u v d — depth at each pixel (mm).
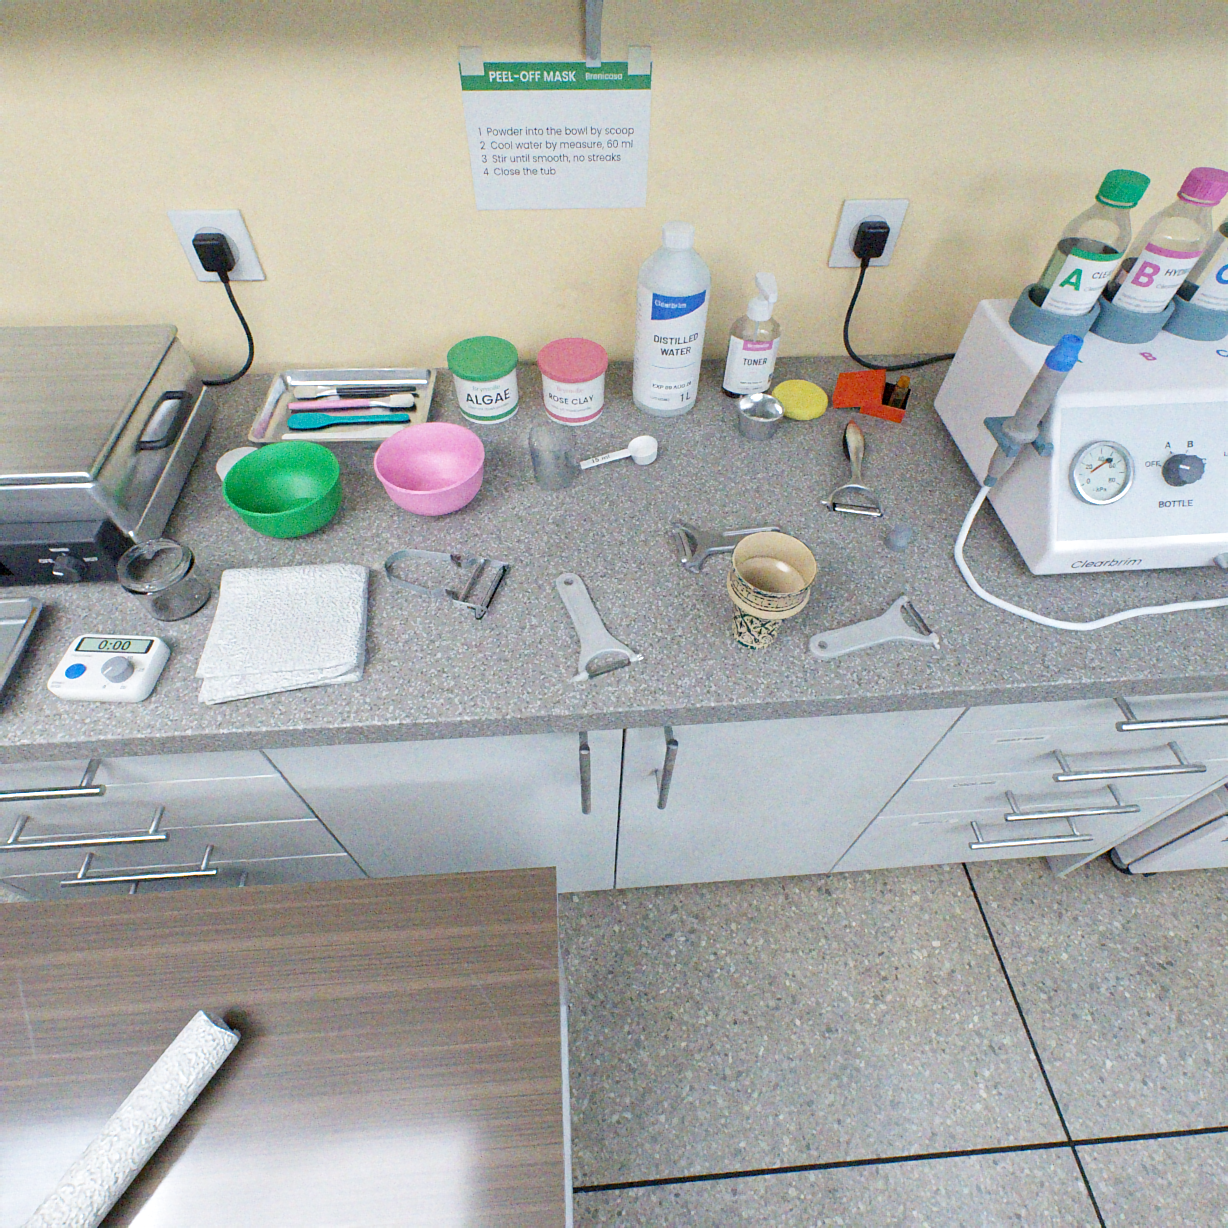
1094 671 696
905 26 747
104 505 691
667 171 839
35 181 802
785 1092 1200
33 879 1013
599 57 740
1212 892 1418
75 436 692
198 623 718
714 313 989
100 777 779
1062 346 634
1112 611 744
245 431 910
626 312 978
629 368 1009
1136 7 750
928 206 894
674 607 739
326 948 666
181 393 795
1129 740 910
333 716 653
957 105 808
